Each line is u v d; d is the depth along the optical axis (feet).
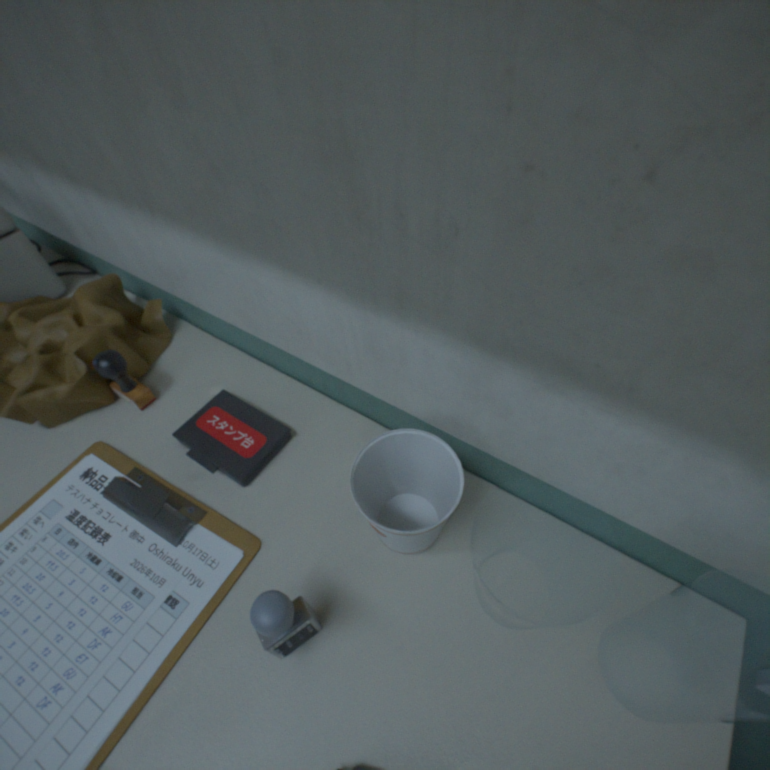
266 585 1.149
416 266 0.892
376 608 1.103
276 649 0.938
